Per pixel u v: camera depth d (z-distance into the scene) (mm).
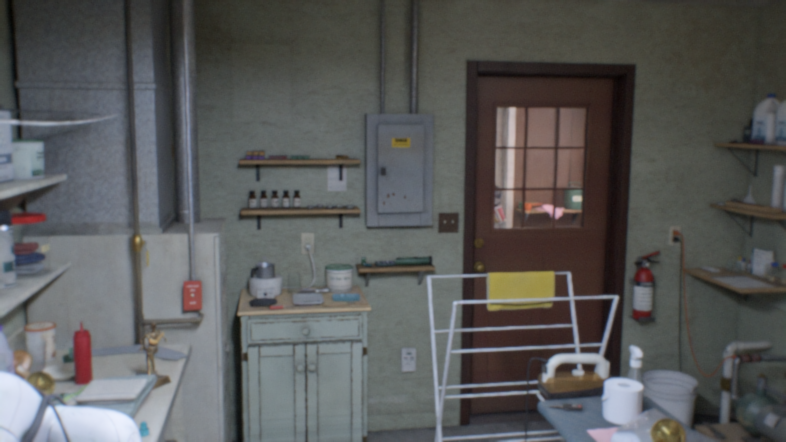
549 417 2208
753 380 4340
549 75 4134
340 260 3991
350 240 3986
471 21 3935
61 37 2668
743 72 4252
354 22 3829
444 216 4054
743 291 3810
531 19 3991
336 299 3652
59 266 2582
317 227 3945
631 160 4207
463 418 4230
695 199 4311
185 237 2829
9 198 2535
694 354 4453
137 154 2770
